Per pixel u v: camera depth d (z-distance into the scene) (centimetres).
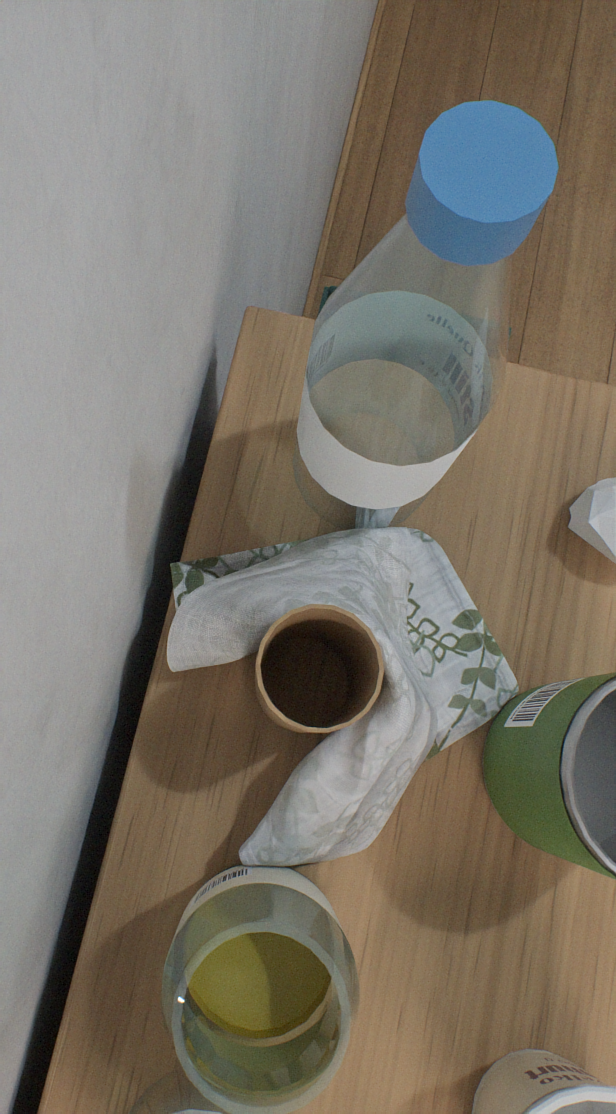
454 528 41.3
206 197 35.1
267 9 39.3
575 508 40.6
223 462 41.7
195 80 28.6
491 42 149.2
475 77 147.5
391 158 143.7
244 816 38.2
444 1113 35.8
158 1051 36.1
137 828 38.0
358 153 143.8
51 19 16.2
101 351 24.8
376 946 37.1
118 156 22.2
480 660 39.5
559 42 149.4
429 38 149.0
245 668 39.6
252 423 42.2
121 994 36.5
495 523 41.4
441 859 38.0
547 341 137.1
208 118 32.0
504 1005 36.7
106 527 30.6
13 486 20.0
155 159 25.9
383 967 37.0
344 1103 35.8
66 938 42.7
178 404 39.7
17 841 28.1
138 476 34.3
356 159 143.5
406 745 35.2
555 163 19.4
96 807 42.7
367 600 34.9
